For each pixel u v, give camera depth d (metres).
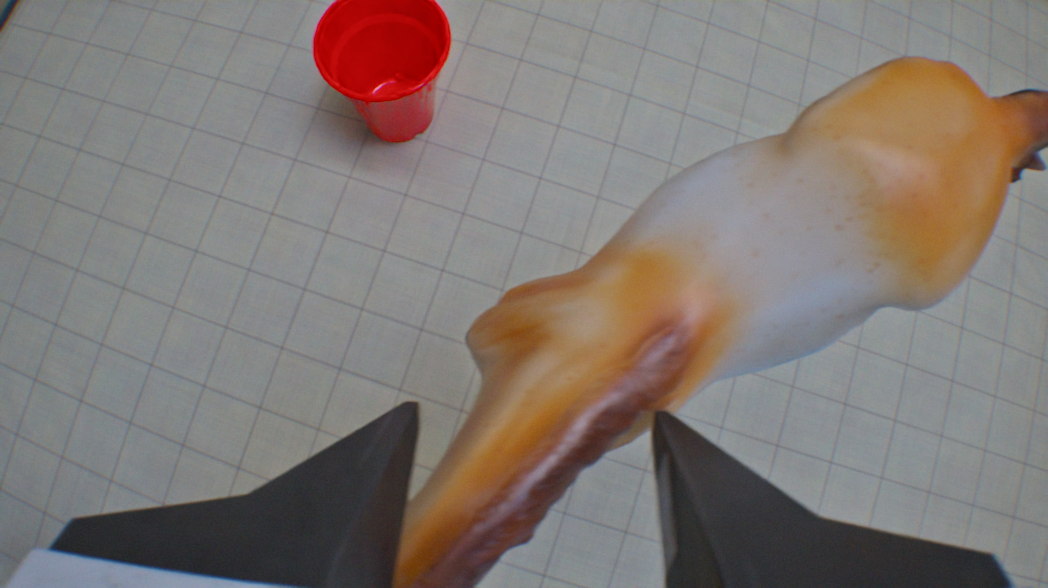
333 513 0.089
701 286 0.135
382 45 0.390
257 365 0.386
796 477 0.388
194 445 0.375
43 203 0.398
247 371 0.385
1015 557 0.383
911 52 0.449
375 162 0.413
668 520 0.110
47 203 0.399
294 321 0.392
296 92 0.420
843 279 0.131
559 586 0.370
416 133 0.409
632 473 0.384
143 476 0.370
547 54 0.433
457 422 0.386
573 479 0.125
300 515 0.088
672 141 0.425
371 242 0.403
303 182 0.409
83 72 0.417
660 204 0.150
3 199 0.398
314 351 0.389
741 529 0.087
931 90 0.129
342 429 0.382
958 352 0.407
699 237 0.138
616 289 0.139
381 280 0.399
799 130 0.133
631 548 0.376
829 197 0.128
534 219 0.411
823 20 0.450
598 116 0.426
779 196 0.132
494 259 0.405
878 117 0.126
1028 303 0.417
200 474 0.372
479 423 0.133
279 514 0.087
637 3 0.444
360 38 0.375
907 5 0.458
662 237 0.143
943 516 0.387
